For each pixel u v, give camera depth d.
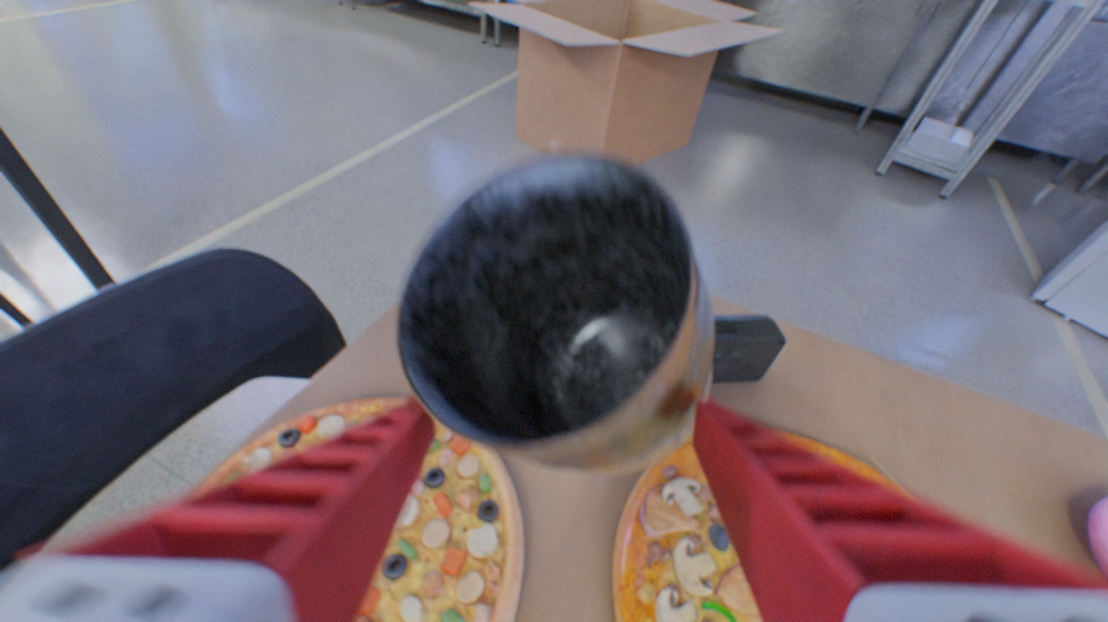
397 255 1.722
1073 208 2.564
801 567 0.071
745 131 2.883
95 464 0.435
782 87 3.481
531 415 0.180
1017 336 1.741
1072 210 2.545
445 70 3.124
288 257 1.656
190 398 0.497
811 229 2.138
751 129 2.916
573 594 0.331
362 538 0.085
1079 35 2.309
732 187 2.351
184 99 2.449
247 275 0.495
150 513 0.072
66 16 3.149
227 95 2.532
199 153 2.088
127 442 0.455
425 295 0.136
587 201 0.138
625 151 2.264
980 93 2.613
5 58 2.590
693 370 0.112
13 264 1.504
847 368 0.514
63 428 0.406
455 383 0.136
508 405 0.160
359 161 2.170
